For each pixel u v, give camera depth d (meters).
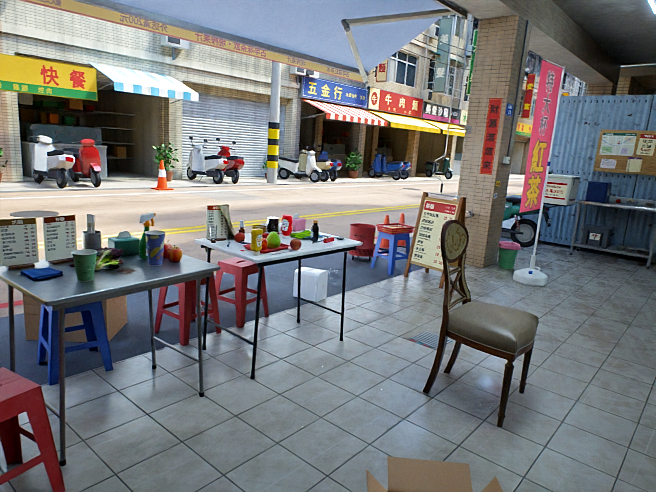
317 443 2.153
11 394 1.593
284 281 4.610
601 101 6.855
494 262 5.972
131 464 1.935
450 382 2.811
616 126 6.775
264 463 1.995
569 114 7.139
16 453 1.899
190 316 3.072
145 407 2.341
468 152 5.644
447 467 1.757
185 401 2.418
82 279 1.929
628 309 4.471
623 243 6.891
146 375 2.650
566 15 6.276
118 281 1.968
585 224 7.188
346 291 4.428
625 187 6.781
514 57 5.223
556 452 2.208
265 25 4.427
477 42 5.418
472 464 2.082
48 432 1.698
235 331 3.337
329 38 4.963
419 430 2.307
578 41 6.887
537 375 2.980
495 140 5.417
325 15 4.544
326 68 5.504
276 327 3.460
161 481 1.852
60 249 2.184
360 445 2.159
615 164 6.783
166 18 3.883
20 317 3.324
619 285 5.335
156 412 2.306
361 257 5.830
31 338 2.984
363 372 2.861
